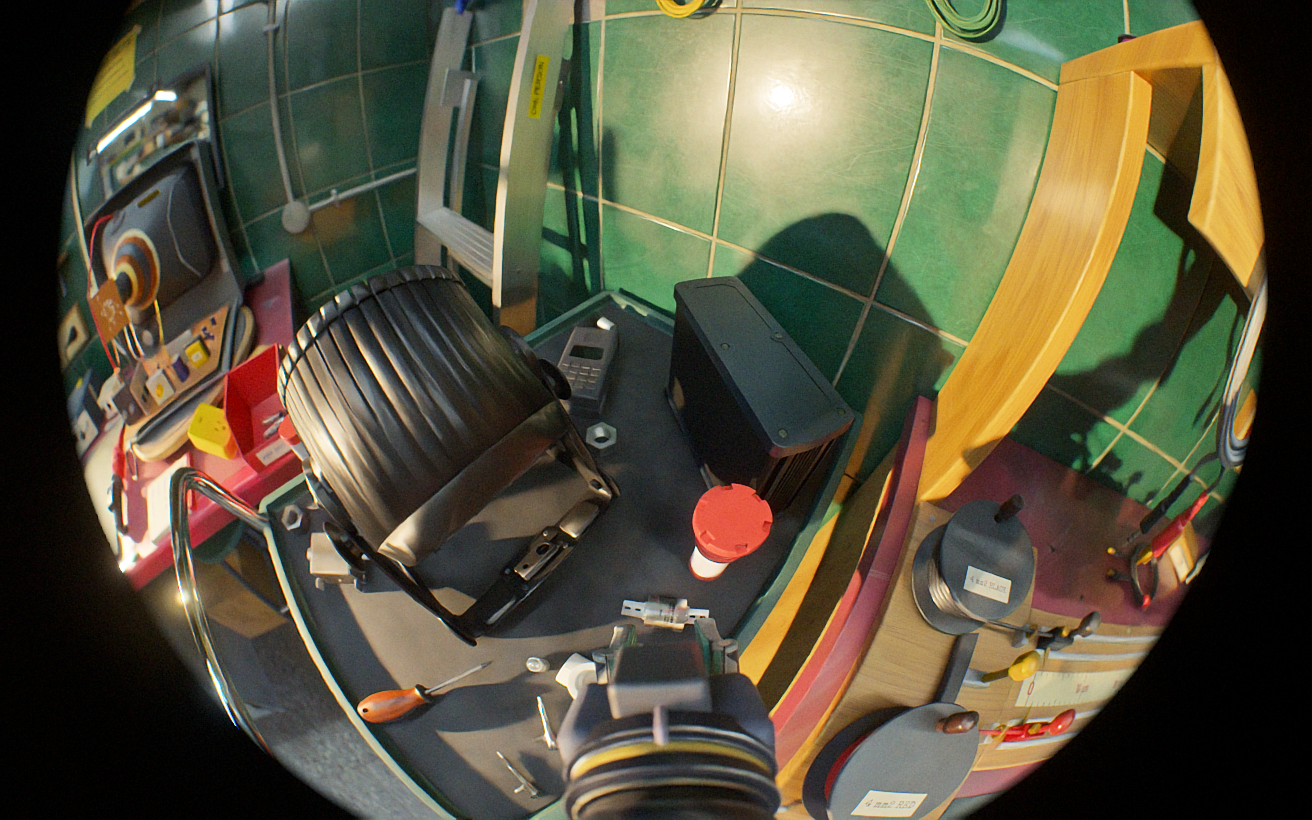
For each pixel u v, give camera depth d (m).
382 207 0.825
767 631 0.355
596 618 0.220
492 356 0.194
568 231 0.635
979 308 0.279
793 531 0.292
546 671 0.173
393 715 0.087
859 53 0.262
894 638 0.138
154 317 0.218
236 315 0.378
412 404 0.144
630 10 0.379
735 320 0.318
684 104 0.400
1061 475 0.220
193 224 0.264
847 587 0.234
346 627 0.146
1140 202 0.119
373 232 0.827
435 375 0.158
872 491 0.364
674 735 0.054
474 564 0.242
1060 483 0.212
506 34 0.530
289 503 0.222
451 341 0.177
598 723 0.064
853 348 0.392
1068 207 0.138
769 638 0.321
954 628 0.125
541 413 0.192
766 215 0.398
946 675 0.096
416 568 0.223
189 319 0.311
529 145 0.459
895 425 0.387
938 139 0.252
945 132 0.245
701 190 0.438
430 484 0.132
